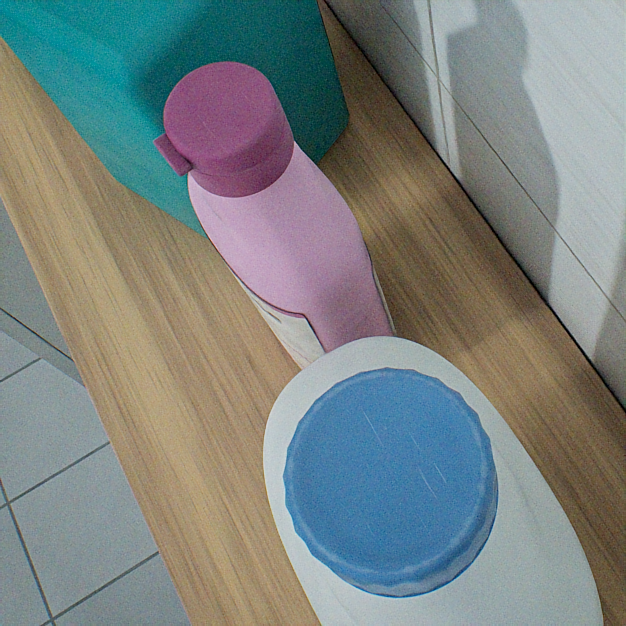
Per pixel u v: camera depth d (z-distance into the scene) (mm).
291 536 220
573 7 246
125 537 1493
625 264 315
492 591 188
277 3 374
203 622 387
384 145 483
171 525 406
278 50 392
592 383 418
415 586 162
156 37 327
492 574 188
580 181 311
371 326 353
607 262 330
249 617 387
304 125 443
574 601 207
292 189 289
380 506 160
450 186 469
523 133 339
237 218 287
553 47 272
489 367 425
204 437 422
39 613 1452
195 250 465
